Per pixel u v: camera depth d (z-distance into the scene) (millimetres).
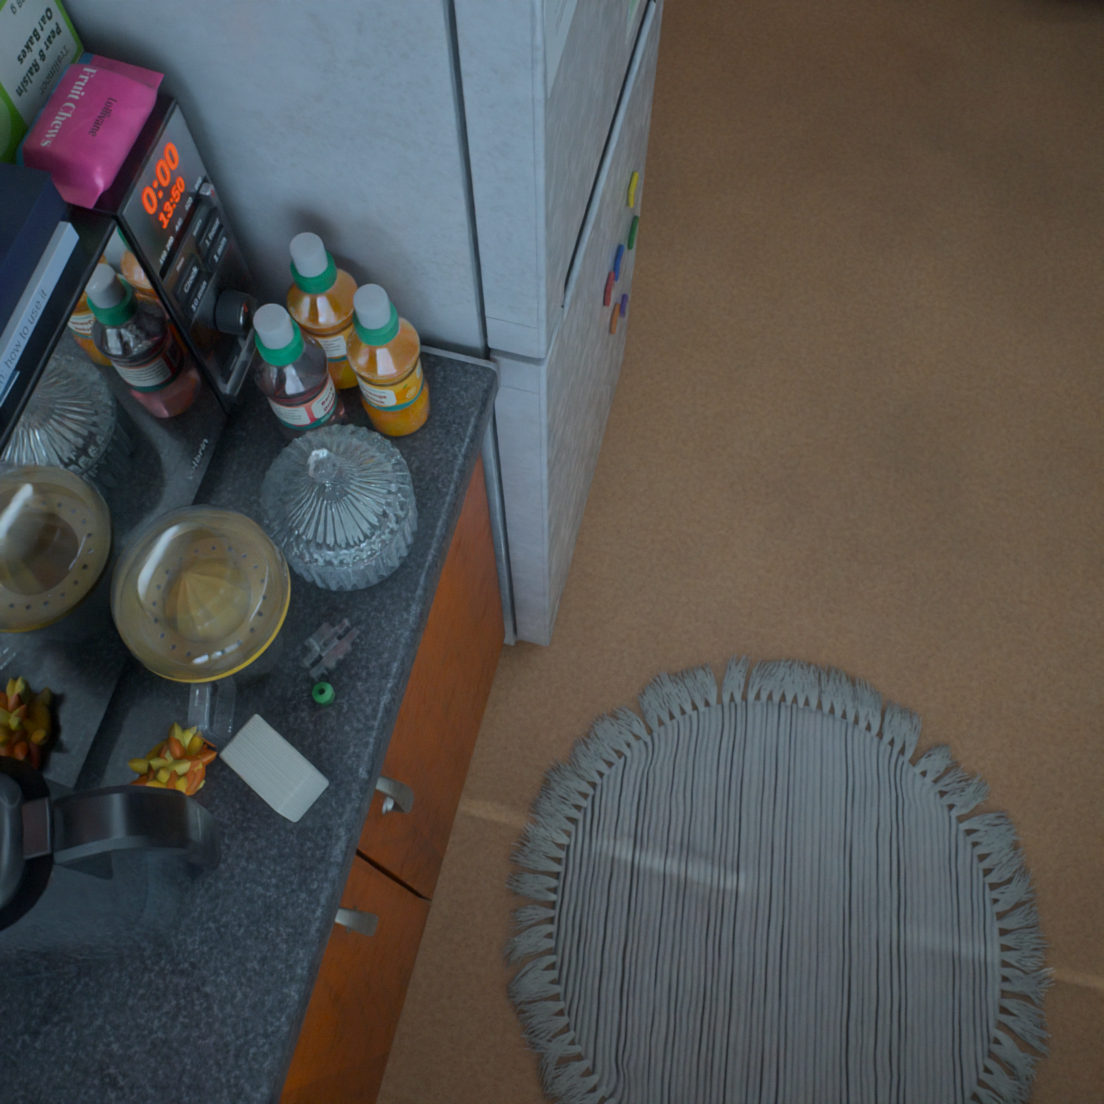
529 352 903
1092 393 1940
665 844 1626
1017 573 1804
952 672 1737
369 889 993
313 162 749
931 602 1784
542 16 589
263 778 713
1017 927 1579
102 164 633
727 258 2057
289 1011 709
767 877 1607
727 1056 1513
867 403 1932
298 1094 888
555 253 825
